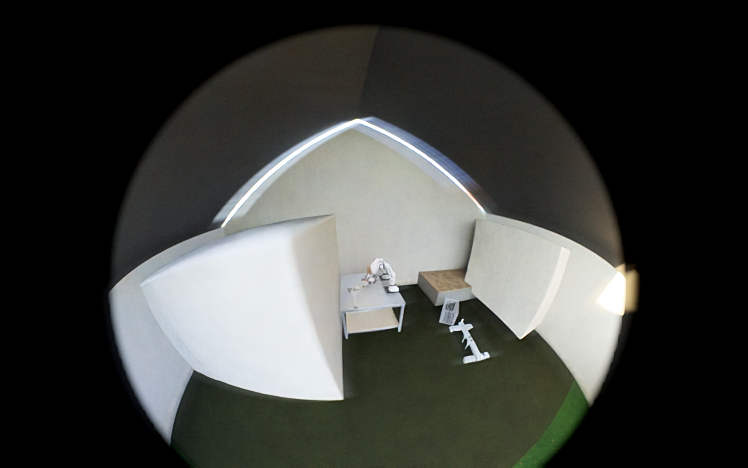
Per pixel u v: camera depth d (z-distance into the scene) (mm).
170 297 690
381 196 3859
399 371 2305
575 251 945
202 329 949
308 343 1127
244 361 1225
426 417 1468
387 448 1102
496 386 1550
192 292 746
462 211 4062
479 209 4246
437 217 4108
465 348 2491
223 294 817
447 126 1671
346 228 3993
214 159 1045
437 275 4612
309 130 2249
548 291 1422
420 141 2748
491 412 1164
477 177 2818
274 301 905
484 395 1499
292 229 947
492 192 2925
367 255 4442
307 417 1501
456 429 1151
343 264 4477
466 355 2365
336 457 964
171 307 743
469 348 2501
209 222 2540
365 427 1427
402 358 2556
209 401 1057
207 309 850
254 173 2538
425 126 2028
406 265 4756
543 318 2057
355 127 2740
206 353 1155
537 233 2146
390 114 2048
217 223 3013
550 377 964
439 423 1327
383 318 3295
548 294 1484
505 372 1715
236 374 1398
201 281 728
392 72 686
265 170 2804
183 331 934
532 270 1772
